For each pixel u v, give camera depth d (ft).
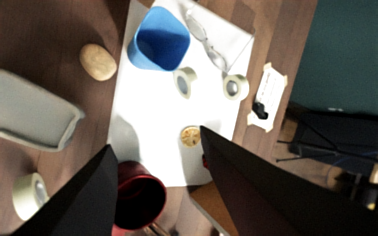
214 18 1.158
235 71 1.320
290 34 1.551
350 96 4.537
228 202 0.205
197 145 1.269
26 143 0.596
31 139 0.623
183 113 1.169
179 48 0.806
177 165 1.216
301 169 8.373
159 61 0.936
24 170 0.815
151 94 1.044
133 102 1.002
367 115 5.883
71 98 0.857
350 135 6.012
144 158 1.092
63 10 0.786
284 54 1.558
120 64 0.935
